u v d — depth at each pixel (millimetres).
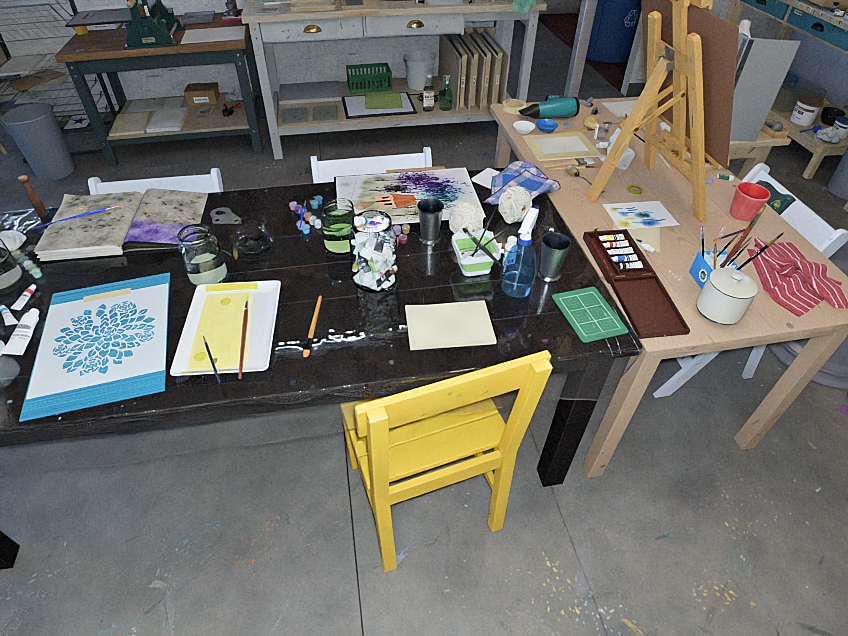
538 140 2104
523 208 1626
